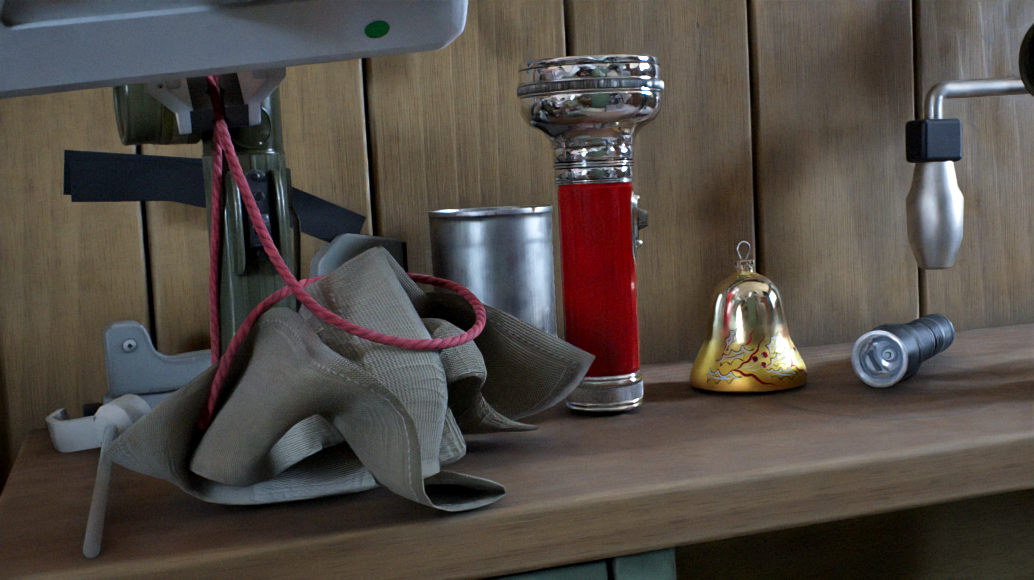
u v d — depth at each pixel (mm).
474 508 491
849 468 552
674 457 571
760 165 882
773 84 880
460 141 803
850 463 553
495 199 814
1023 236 967
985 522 957
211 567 457
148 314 744
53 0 438
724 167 872
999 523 962
